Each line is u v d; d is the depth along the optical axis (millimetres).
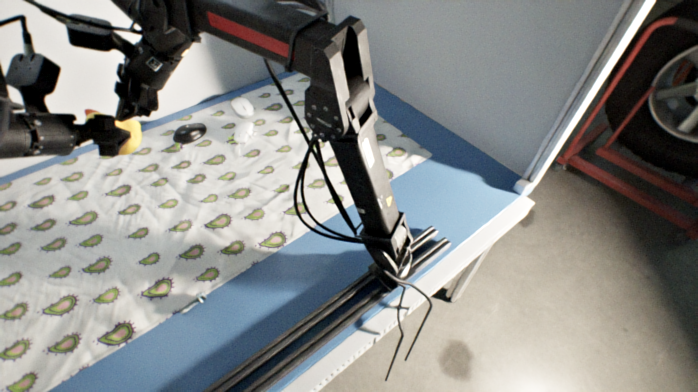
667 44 1339
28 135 389
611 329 1292
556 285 1416
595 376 1184
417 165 878
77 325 607
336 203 497
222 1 362
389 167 873
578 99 630
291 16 359
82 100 876
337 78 342
